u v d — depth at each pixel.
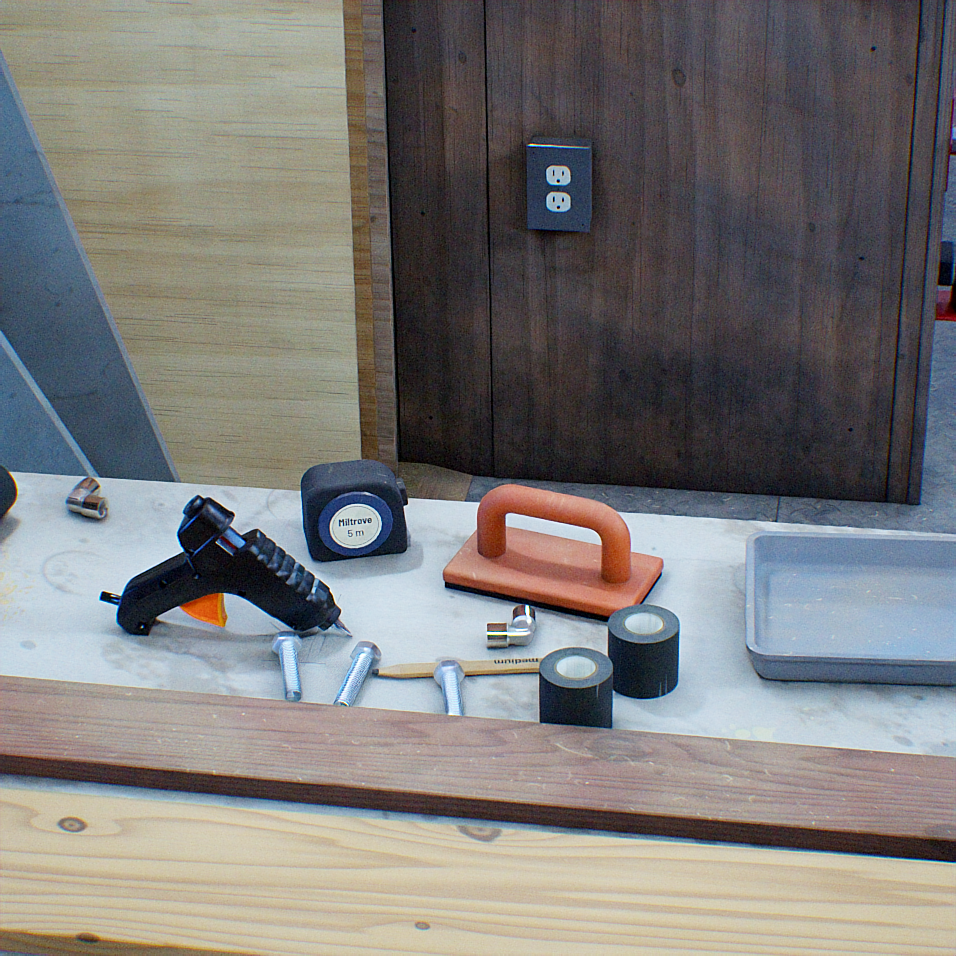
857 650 1.789
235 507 1.986
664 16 3.310
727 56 3.324
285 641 1.789
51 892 1.545
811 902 1.523
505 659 1.782
